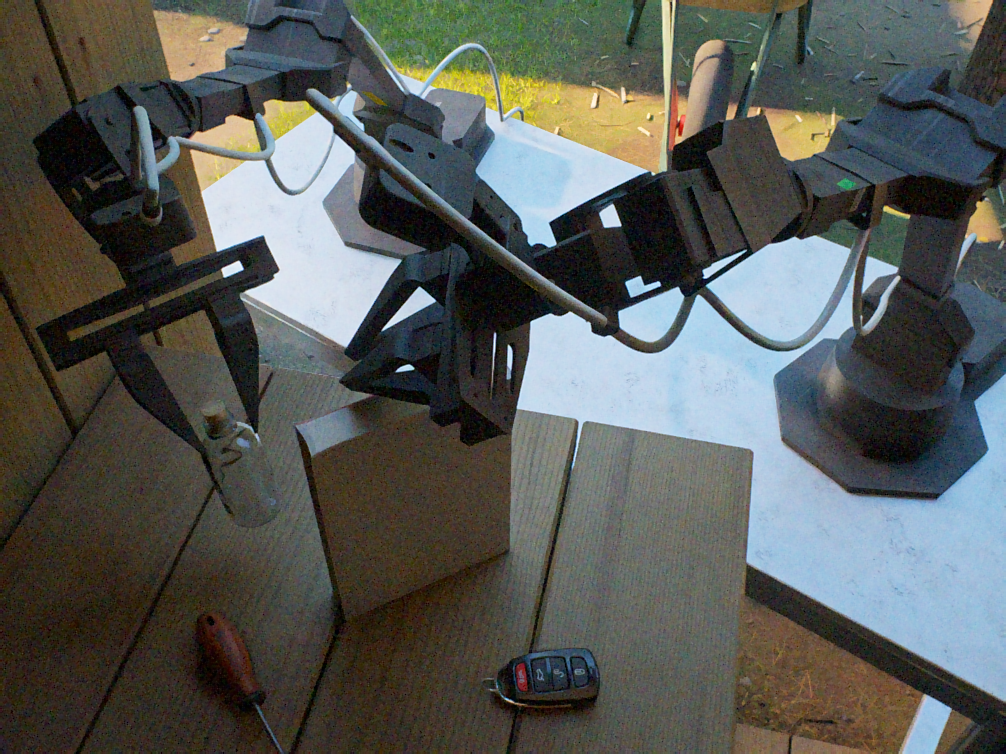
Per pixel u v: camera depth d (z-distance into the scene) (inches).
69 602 27.84
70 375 31.39
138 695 26.00
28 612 27.63
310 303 45.89
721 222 18.80
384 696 25.97
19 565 28.64
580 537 29.23
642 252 18.87
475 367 19.67
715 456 31.23
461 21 116.52
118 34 30.90
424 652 26.80
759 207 19.83
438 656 26.72
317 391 33.10
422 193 15.99
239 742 25.16
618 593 27.98
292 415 32.40
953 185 24.93
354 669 26.47
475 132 52.92
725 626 27.29
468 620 27.43
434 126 45.61
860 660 62.34
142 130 20.45
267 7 34.97
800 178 21.00
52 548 29.03
